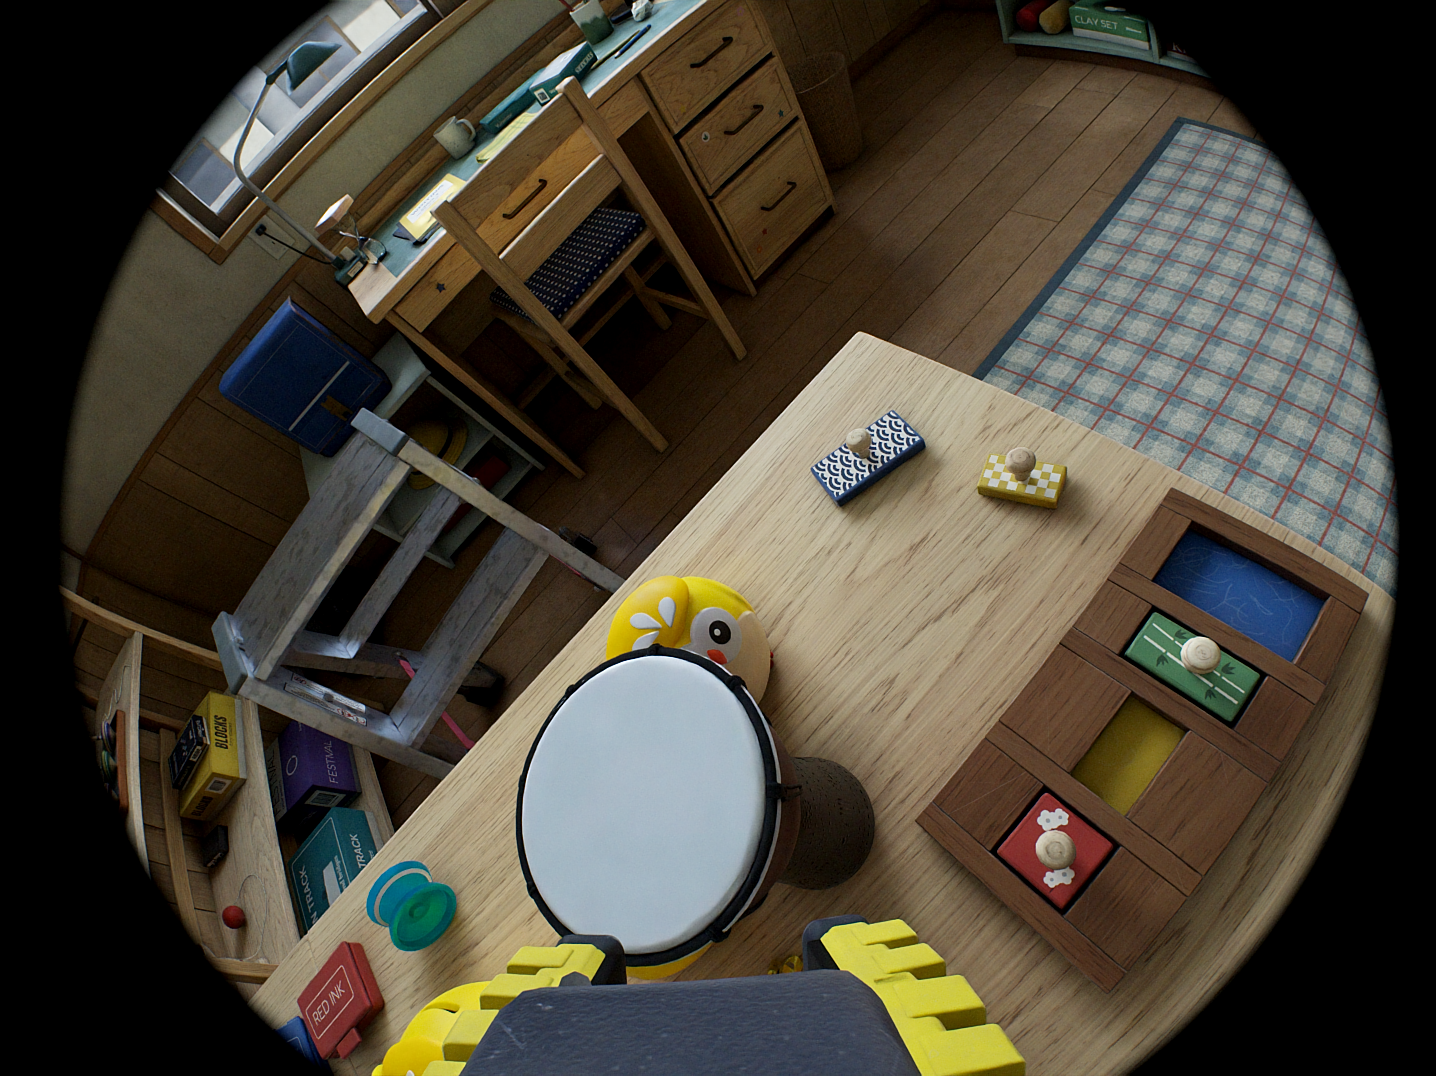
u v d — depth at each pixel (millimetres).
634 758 196
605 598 1517
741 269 1724
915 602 382
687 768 186
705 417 1658
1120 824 266
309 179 1370
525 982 89
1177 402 1076
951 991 79
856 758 354
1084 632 314
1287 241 1091
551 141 1090
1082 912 256
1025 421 404
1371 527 813
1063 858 253
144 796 1092
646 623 338
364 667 1049
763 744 180
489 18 1402
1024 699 313
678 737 192
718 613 351
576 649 493
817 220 1818
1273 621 279
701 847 172
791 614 418
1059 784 287
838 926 106
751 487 488
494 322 1894
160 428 1432
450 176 1348
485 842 445
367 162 1435
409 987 413
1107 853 263
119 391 1309
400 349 1634
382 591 1057
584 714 213
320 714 767
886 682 367
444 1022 299
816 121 1767
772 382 1601
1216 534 304
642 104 1279
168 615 1609
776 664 406
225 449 1576
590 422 1889
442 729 1568
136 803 833
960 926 289
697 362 1785
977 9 2083
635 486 1657
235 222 1305
